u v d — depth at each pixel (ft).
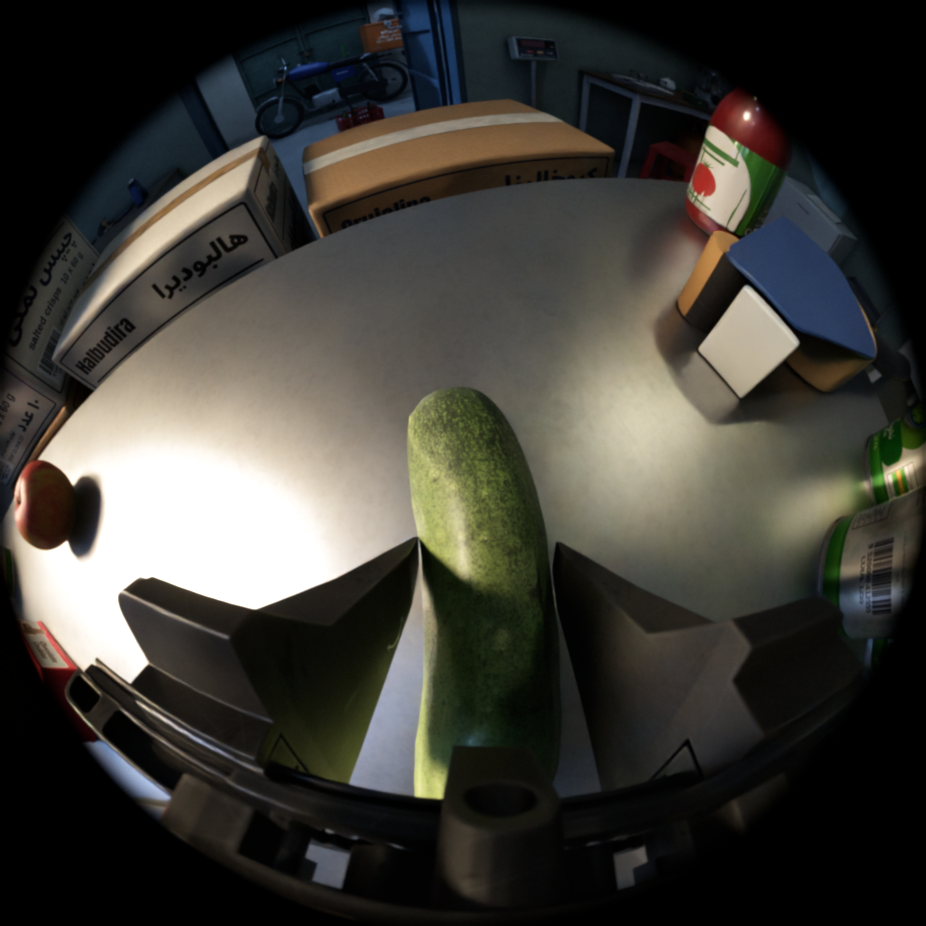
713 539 0.398
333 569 0.432
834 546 0.324
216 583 0.434
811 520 0.380
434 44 2.618
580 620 0.263
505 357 0.505
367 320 0.550
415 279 0.572
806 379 0.444
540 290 0.543
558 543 0.345
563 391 0.482
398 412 0.492
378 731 0.360
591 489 0.437
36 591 0.443
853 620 0.233
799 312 0.301
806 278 0.327
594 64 2.813
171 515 0.475
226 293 0.633
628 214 0.613
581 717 0.347
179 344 0.603
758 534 0.390
